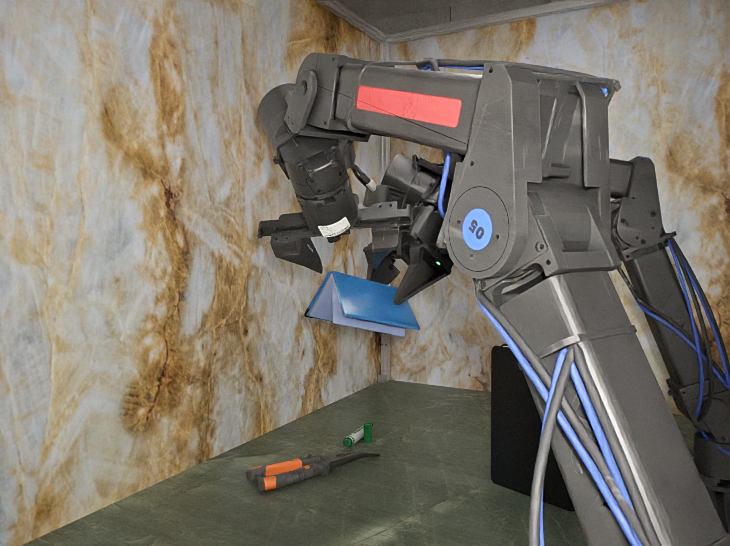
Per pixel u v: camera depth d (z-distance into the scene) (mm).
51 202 759
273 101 588
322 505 841
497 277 341
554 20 1350
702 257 1234
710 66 1209
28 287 735
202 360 1002
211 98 1007
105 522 793
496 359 901
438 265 783
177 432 957
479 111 329
